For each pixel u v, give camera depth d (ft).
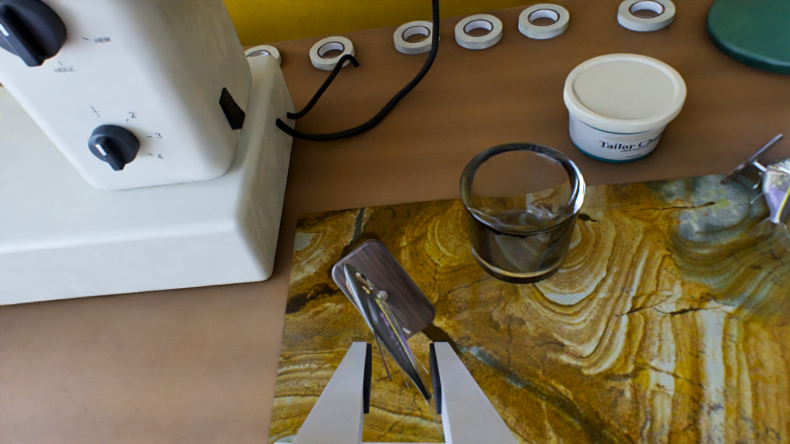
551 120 1.572
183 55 1.082
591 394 1.075
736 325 1.120
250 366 1.236
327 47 1.977
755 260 1.200
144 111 1.107
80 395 1.265
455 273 1.293
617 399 1.063
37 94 1.081
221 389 1.213
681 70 1.613
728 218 1.274
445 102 1.699
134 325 1.360
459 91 1.721
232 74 1.327
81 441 1.196
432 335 1.203
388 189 1.506
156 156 1.202
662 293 1.183
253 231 1.261
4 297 1.420
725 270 1.195
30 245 1.264
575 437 1.032
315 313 1.287
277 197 1.463
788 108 1.459
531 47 1.800
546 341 1.155
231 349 1.271
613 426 1.035
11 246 1.270
